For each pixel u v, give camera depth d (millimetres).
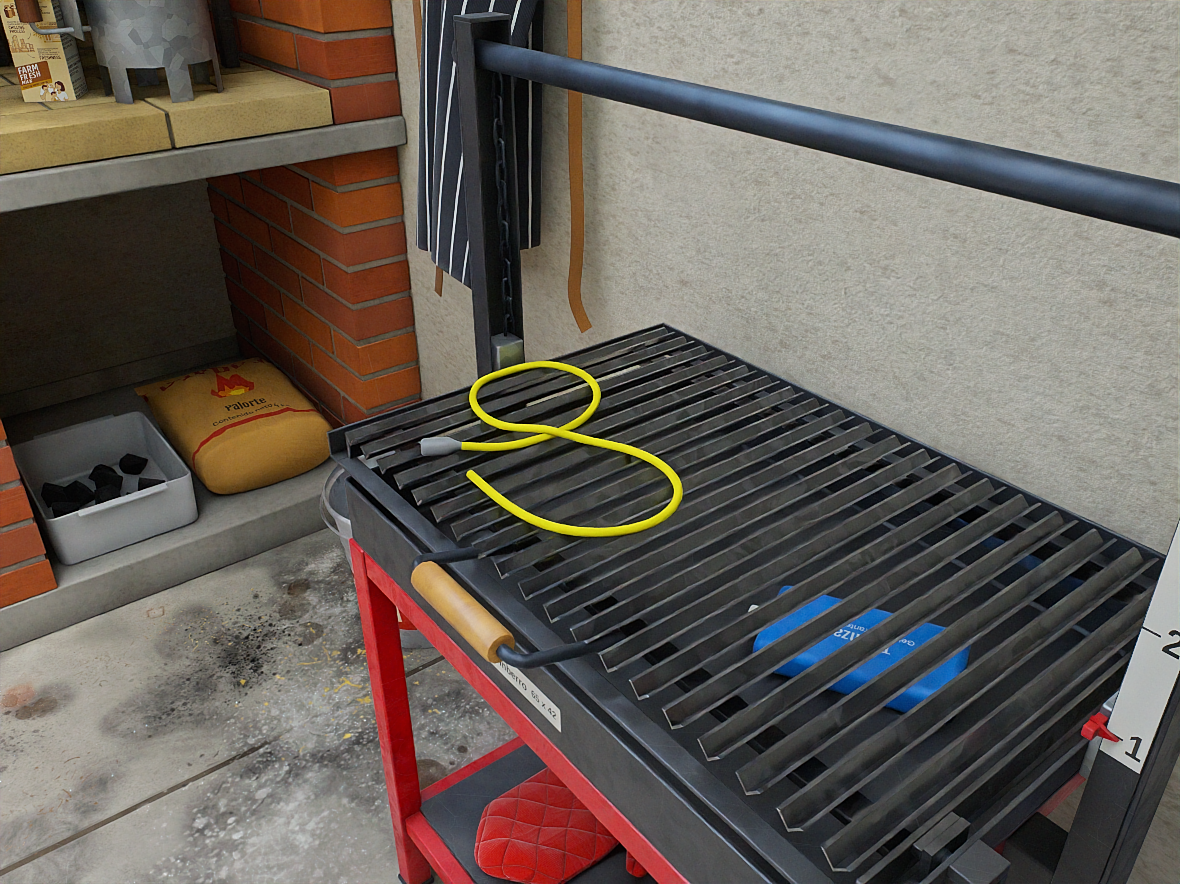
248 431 1823
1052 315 843
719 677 644
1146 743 566
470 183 969
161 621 1671
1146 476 821
